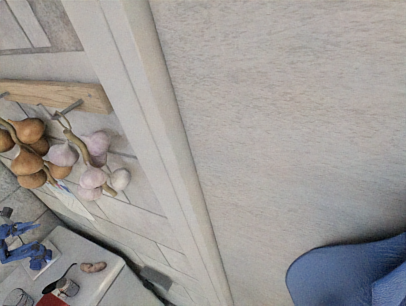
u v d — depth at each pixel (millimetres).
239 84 298
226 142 378
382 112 243
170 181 457
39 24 352
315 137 299
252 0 230
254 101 305
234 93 310
